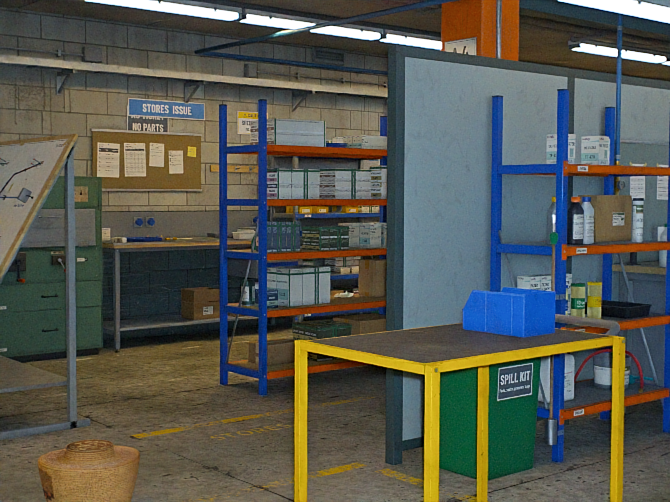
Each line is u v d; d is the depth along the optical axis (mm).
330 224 10308
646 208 5906
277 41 9773
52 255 7653
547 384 4960
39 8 8095
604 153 5058
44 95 8298
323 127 6707
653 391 5285
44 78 8292
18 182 5555
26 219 5192
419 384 4818
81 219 7796
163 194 9055
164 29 8988
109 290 8754
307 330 6867
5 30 8066
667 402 5380
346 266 10220
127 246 8070
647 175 5431
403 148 4676
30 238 7539
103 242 8167
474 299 3007
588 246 4853
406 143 4692
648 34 8446
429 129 4785
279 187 6421
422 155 4763
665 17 5143
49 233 7634
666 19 5201
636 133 5876
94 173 8597
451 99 4872
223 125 6616
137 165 8856
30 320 7584
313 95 10106
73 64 8115
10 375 5625
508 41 7027
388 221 4698
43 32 8269
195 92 9222
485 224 5069
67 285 5416
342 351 2641
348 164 10428
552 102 5368
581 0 4702
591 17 7935
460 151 4929
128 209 8837
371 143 7017
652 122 5976
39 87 8268
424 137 4766
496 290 5049
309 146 6509
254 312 6397
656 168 5198
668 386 5372
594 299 5071
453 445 4591
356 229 7224
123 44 8736
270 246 6498
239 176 9575
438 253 4862
